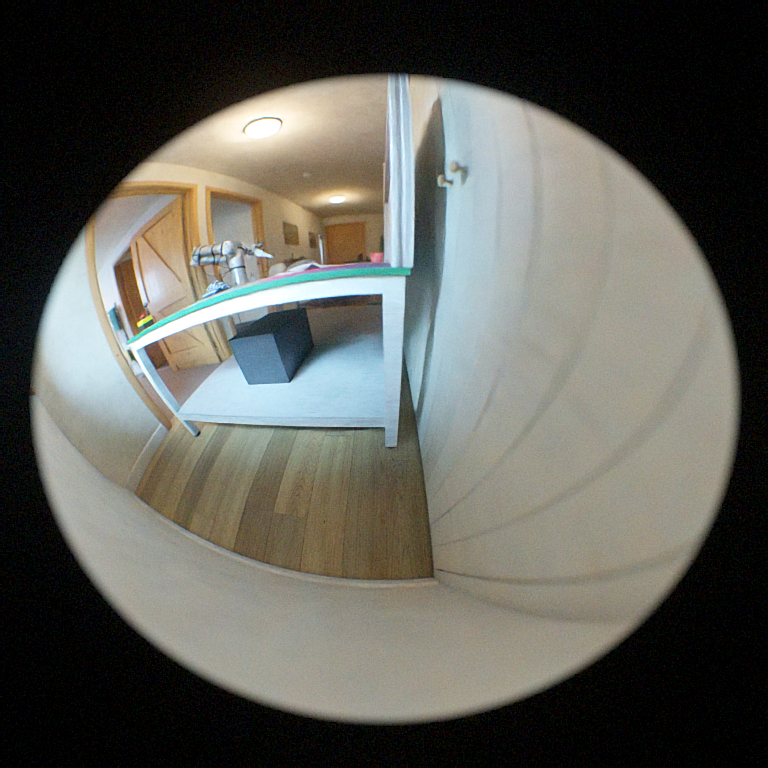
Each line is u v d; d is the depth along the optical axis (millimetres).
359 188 1782
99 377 299
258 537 526
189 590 64
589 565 52
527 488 165
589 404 98
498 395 243
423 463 783
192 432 853
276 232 1908
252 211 1296
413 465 817
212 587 107
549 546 104
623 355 64
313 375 951
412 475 779
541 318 144
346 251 4292
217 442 871
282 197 1606
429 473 663
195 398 825
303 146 472
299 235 2622
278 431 960
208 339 1419
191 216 535
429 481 656
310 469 795
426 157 264
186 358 1517
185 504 547
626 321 55
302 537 557
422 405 823
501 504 209
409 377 1263
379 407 768
